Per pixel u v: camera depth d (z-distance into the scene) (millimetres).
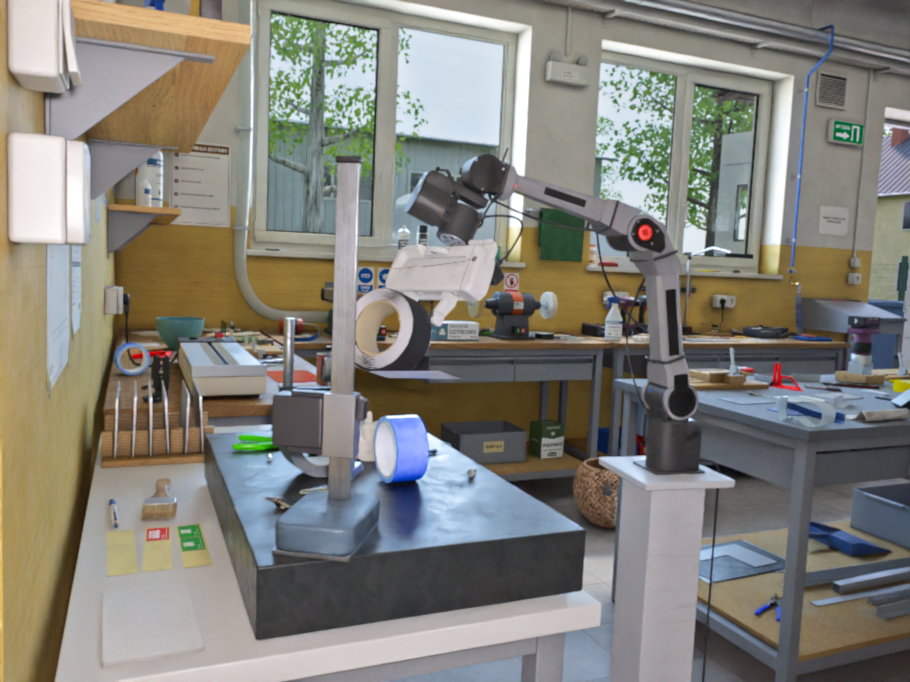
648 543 1235
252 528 886
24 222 567
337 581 811
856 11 5408
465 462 1228
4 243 552
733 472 4917
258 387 2013
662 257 1197
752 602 2473
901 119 6076
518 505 1016
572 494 4270
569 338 4249
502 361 3909
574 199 1171
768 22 4896
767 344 4546
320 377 2218
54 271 890
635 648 1269
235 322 3970
